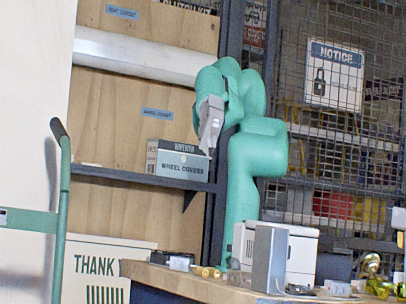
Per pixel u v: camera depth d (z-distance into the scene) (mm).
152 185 4003
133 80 3950
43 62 2600
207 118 2465
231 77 2792
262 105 2965
